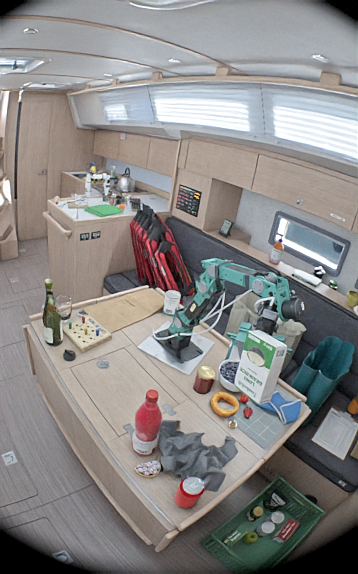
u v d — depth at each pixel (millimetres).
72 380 1023
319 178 1457
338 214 1422
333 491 1025
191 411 989
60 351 1143
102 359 1152
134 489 708
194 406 1012
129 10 625
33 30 727
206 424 944
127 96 2251
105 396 989
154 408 711
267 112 1353
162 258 2009
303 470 1163
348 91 816
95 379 1051
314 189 1497
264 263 1875
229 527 1085
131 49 1099
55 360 1093
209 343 1336
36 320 1283
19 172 3209
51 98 2994
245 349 775
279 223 2171
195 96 1674
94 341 1205
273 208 2179
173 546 976
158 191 2985
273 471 1319
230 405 1032
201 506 662
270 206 2195
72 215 2096
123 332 1328
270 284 831
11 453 1264
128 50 1120
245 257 1935
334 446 1124
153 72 1635
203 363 1226
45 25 707
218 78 1265
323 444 1139
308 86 940
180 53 1101
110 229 2154
